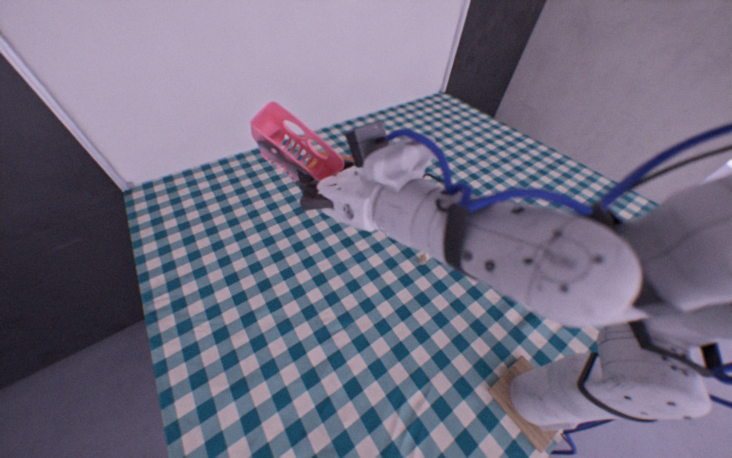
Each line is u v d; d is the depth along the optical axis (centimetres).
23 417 121.1
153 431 119.5
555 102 195.2
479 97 203.5
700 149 148.7
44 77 68.6
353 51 111.5
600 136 182.3
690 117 146.9
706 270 14.6
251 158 110.0
